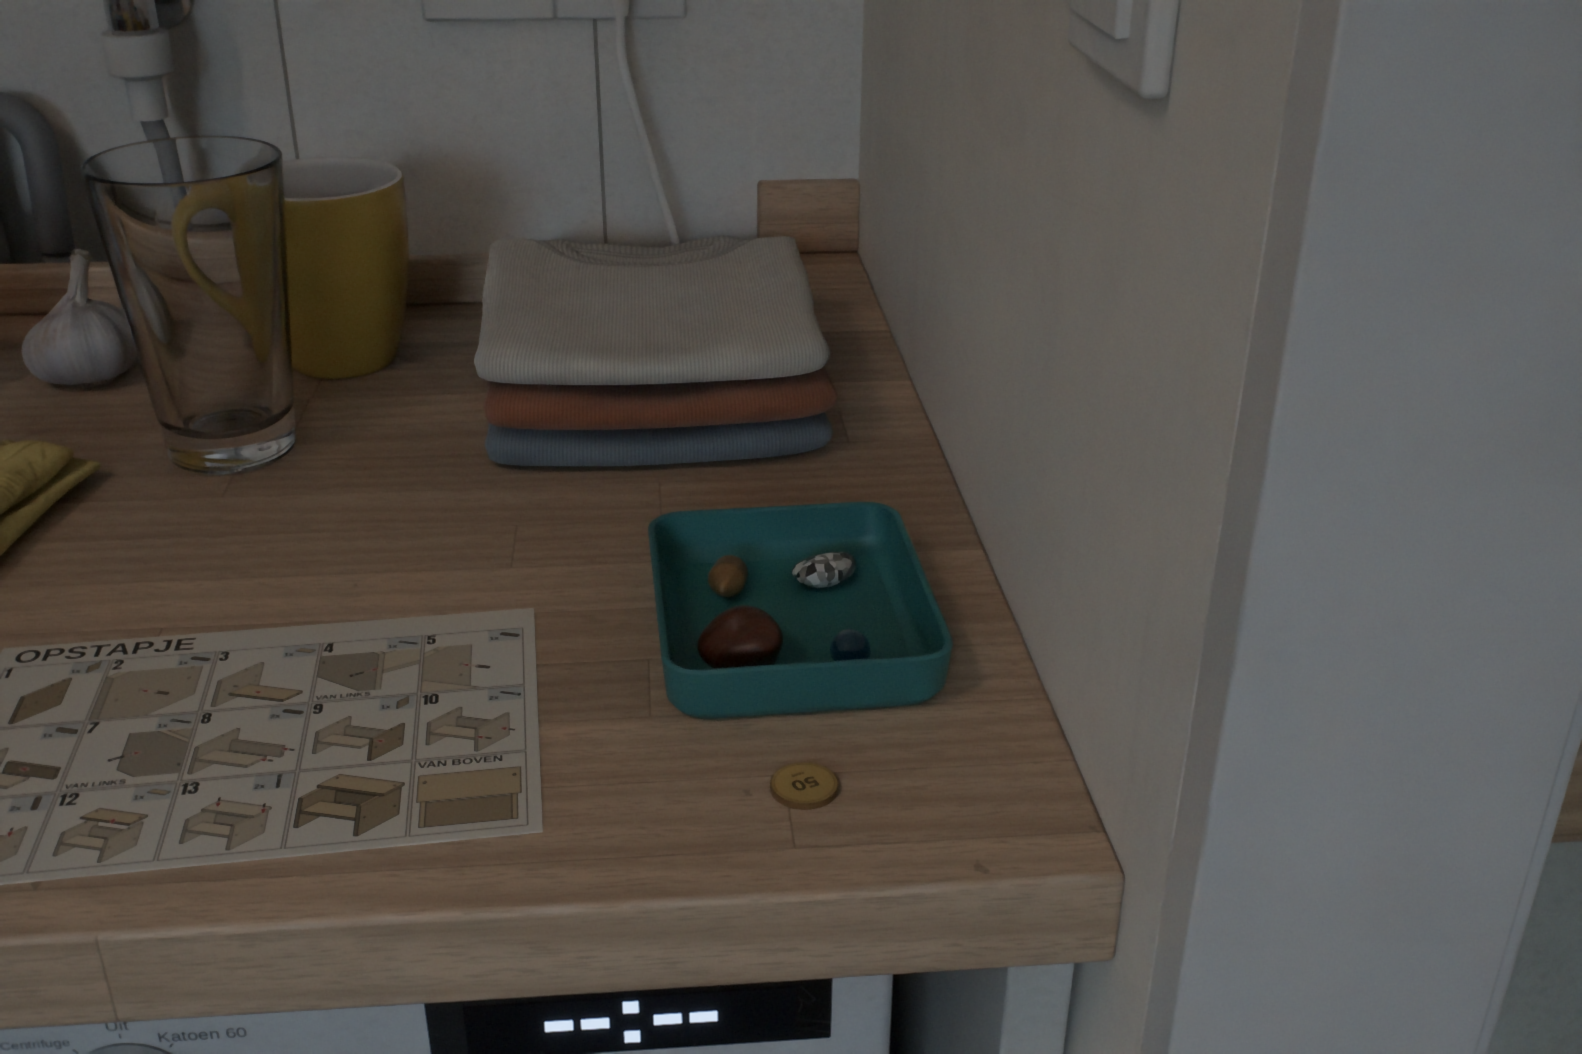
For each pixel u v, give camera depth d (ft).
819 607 2.121
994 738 1.875
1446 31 1.093
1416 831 1.437
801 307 2.624
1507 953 1.558
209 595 2.165
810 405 2.493
